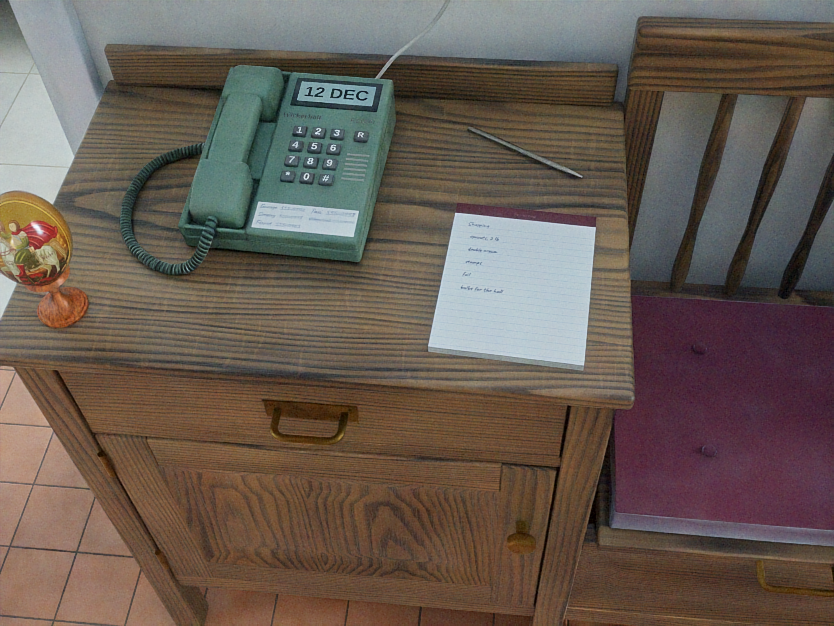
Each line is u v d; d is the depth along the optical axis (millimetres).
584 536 1072
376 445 966
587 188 983
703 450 1072
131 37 1096
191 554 1228
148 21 1076
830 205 1135
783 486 1051
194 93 1092
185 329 889
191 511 1136
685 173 1173
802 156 1134
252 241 925
